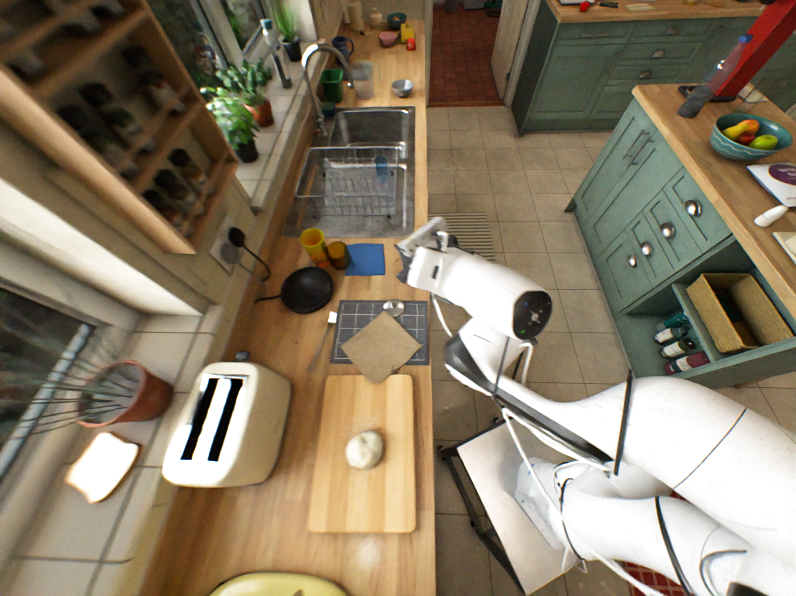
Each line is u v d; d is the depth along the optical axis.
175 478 0.552
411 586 0.603
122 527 0.533
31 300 0.558
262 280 1.000
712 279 1.295
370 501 0.662
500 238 2.234
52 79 0.374
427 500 0.676
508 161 2.695
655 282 1.456
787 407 1.569
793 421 1.534
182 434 0.590
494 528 0.800
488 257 2.141
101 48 0.431
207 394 0.646
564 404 0.348
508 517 0.810
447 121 3.061
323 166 1.315
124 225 0.536
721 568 0.343
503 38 3.112
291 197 1.216
